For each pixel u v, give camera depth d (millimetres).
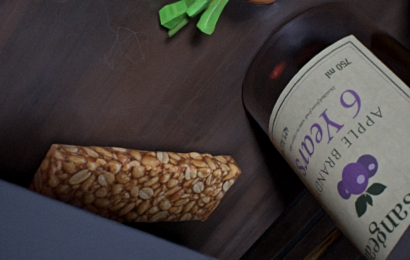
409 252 101
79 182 273
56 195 272
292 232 1827
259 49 294
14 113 246
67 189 273
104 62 251
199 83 290
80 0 223
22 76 235
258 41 290
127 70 260
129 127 287
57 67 240
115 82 262
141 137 297
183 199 328
